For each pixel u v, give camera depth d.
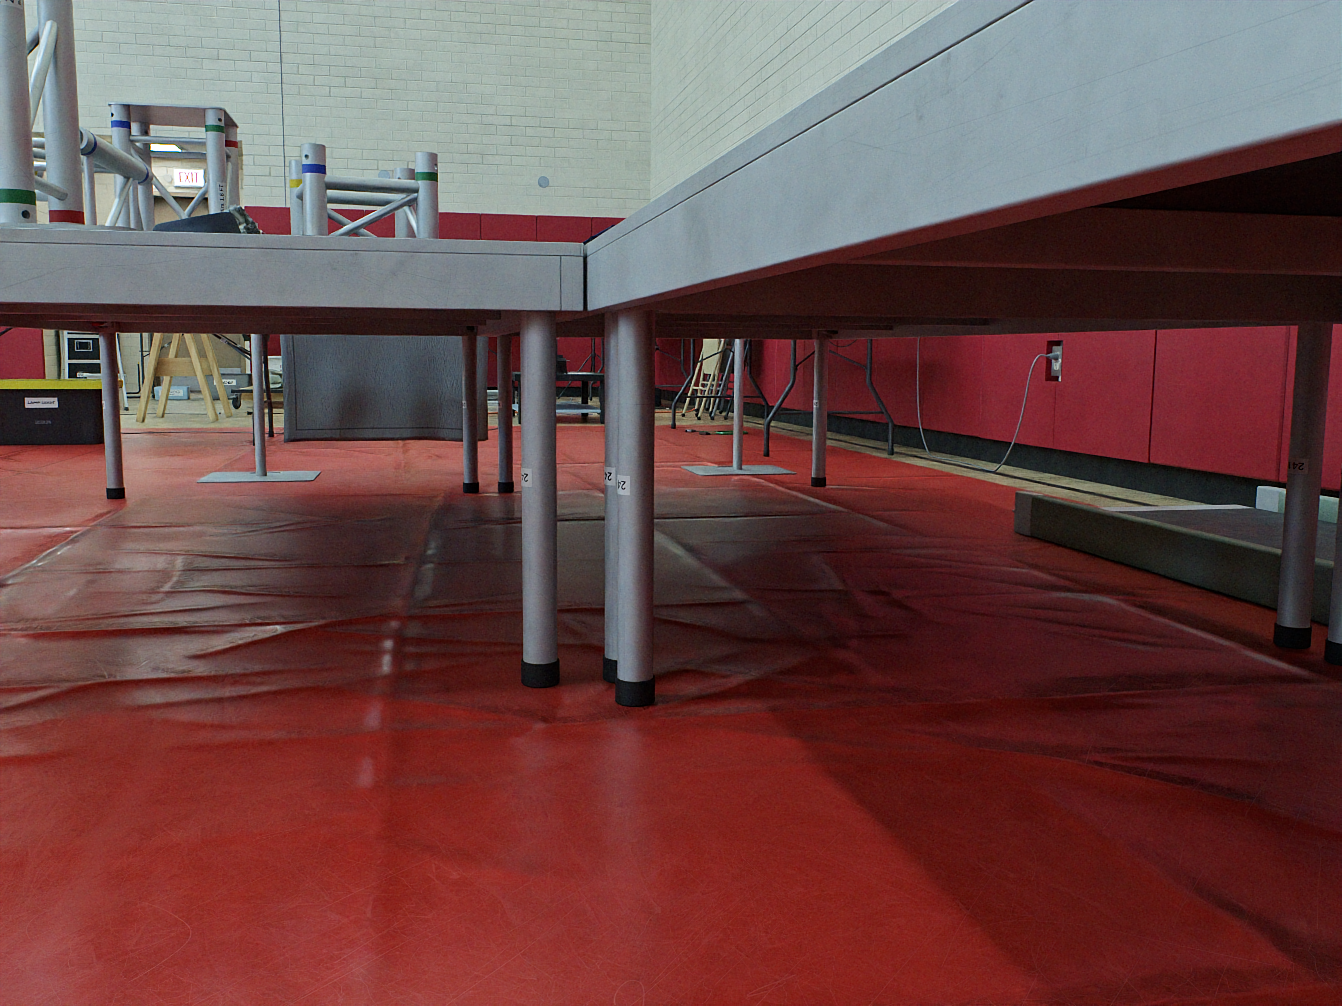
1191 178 0.367
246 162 11.807
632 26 12.425
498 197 12.358
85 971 0.876
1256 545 2.230
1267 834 1.144
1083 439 4.357
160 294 1.438
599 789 1.250
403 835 1.127
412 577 2.422
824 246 0.640
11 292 1.403
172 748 1.369
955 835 1.136
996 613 2.122
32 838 1.114
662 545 2.851
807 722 1.483
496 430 7.067
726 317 2.812
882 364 6.241
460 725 1.461
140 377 12.808
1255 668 1.758
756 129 8.680
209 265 1.445
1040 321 2.704
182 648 1.830
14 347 11.524
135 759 1.331
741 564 2.600
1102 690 1.636
